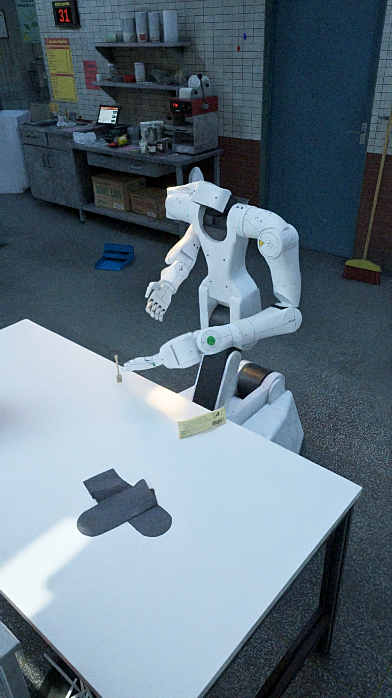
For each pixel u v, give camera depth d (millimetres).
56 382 1889
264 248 1698
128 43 4790
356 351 3351
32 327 2241
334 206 4504
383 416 2802
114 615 1140
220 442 1591
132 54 5090
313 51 4100
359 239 4362
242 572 1217
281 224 1674
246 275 1952
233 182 4937
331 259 4633
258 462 1514
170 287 2062
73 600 1173
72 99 5871
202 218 1856
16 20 7275
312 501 1387
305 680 1711
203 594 1174
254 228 1703
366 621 1867
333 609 1652
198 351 1671
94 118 5777
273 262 1717
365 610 1901
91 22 5257
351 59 3948
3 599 1984
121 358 3373
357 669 1735
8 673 654
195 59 4667
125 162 4877
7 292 4272
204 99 4461
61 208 6192
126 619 1132
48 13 5581
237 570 1221
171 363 1684
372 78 3908
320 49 4061
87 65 5518
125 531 1325
